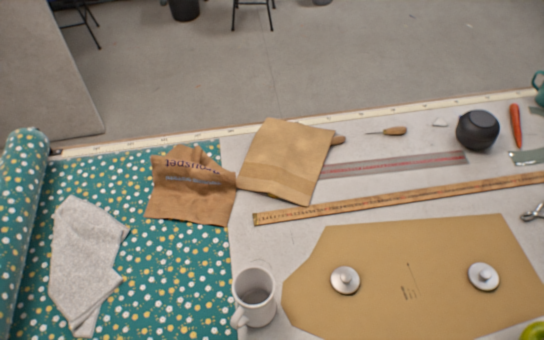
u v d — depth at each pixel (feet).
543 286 3.225
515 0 10.665
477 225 3.560
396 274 3.332
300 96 8.911
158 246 3.570
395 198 3.736
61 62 7.145
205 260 3.475
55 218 3.694
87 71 9.705
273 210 3.715
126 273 3.436
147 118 8.713
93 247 3.582
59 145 8.367
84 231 3.619
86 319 3.215
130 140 4.313
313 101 8.804
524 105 4.370
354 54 9.662
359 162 4.005
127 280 3.399
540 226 3.533
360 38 10.006
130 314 3.232
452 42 9.771
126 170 4.077
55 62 7.126
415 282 3.286
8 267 3.098
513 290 3.216
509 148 4.042
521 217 3.573
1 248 3.132
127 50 10.112
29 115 7.847
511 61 9.289
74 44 10.346
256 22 10.573
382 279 3.312
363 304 3.201
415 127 4.253
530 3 10.560
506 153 4.007
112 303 3.290
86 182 4.010
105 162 4.148
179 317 3.202
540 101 4.315
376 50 9.714
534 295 3.186
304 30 10.289
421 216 3.639
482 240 3.475
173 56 9.900
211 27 10.527
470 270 3.287
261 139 4.120
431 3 10.743
